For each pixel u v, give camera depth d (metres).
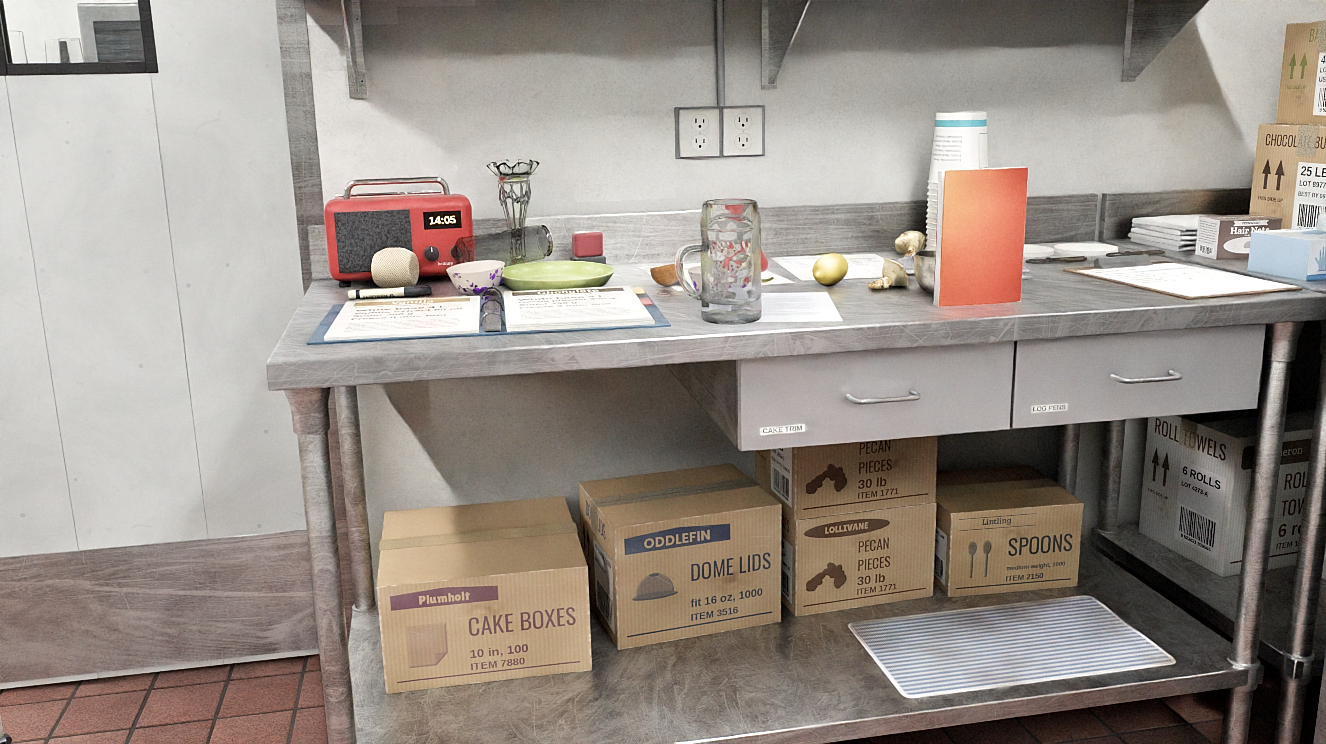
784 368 1.698
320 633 1.651
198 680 2.507
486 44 2.151
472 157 2.195
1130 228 2.475
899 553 2.251
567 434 2.364
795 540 2.182
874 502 2.209
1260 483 1.924
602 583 2.161
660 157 2.268
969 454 2.566
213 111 2.276
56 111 2.220
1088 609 2.222
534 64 2.177
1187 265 2.099
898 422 1.757
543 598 1.982
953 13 2.319
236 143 2.299
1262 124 2.391
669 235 2.273
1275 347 1.863
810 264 2.217
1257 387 1.874
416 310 1.800
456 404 2.302
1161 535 2.522
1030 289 1.920
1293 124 2.336
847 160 2.347
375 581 2.356
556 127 2.213
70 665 2.478
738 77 2.262
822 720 1.860
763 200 2.331
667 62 2.227
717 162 2.293
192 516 2.457
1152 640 2.101
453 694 1.962
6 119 2.205
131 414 2.382
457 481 2.341
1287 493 2.354
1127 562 2.498
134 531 2.440
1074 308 1.758
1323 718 1.917
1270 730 2.238
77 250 2.286
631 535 2.059
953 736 2.239
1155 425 2.510
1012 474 2.455
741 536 2.131
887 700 1.916
